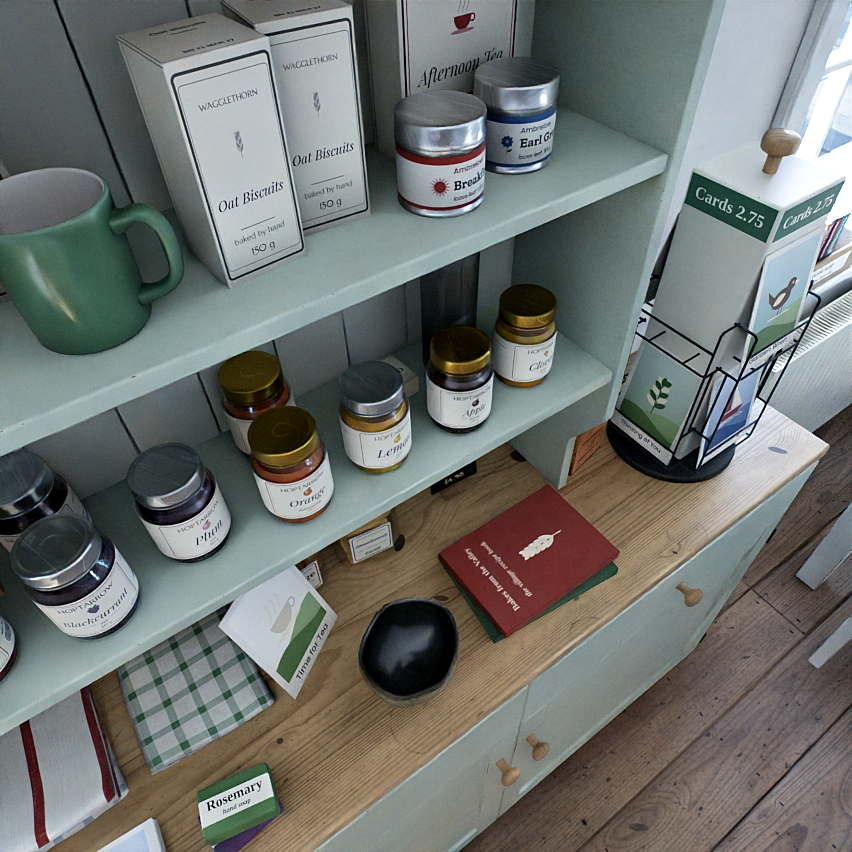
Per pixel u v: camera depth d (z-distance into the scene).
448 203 0.519
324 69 0.440
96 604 0.538
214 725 0.791
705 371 0.898
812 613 1.814
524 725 0.988
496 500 1.023
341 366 0.792
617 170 0.576
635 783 1.537
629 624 0.992
